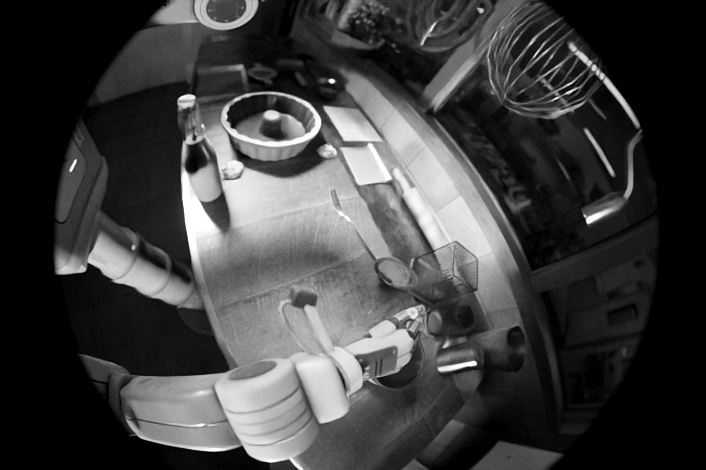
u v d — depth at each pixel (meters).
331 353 0.137
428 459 0.584
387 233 0.500
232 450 0.538
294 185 0.440
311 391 0.105
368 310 0.390
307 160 0.487
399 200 0.573
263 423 0.071
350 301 0.383
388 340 0.156
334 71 0.791
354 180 0.530
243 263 0.325
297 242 0.388
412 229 0.545
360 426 0.274
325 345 0.137
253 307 0.303
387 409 0.309
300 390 0.101
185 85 1.325
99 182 0.118
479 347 0.343
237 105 0.396
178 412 0.062
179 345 0.693
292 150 0.440
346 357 0.134
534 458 0.128
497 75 0.226
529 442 0.366
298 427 0.080
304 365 0.112
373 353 0.144
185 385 0.082
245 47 0.664
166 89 1.197
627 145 0.115
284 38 0.795
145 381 0.078
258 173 0.412
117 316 0.548
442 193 0.588
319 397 0.105
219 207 0.343
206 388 0.081
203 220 0.318
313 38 0.817
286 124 0.494
